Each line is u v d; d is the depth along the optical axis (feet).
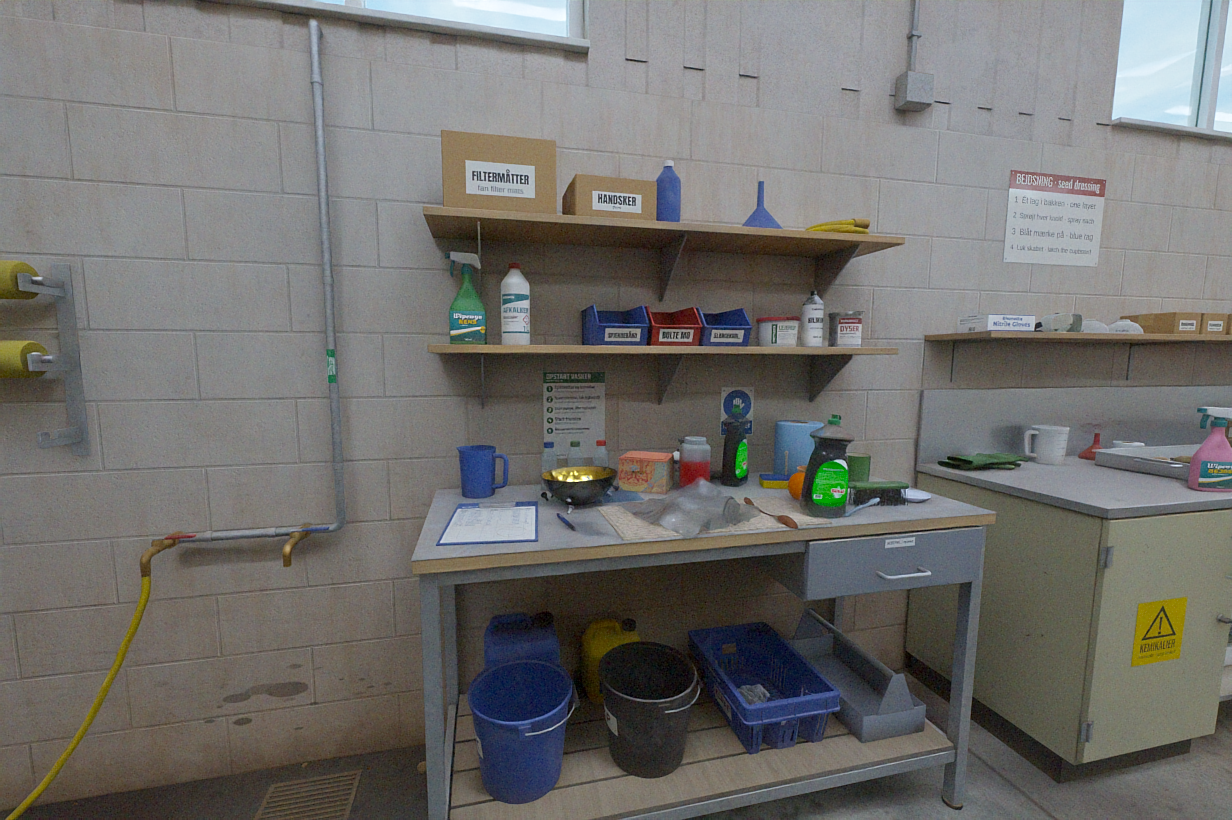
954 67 6.064
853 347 5.221
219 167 4.521
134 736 4.855
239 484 4.827
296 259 4.733
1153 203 6.974
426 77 4.814
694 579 6.014
